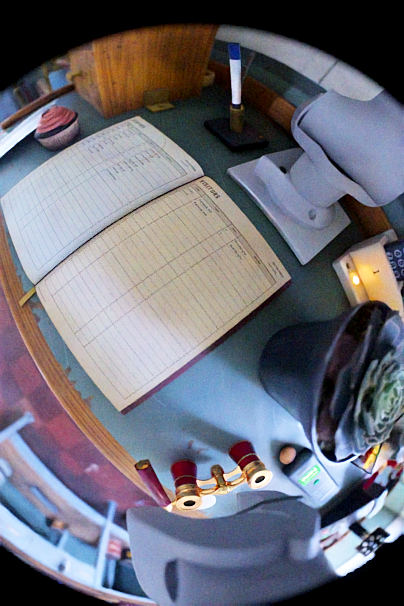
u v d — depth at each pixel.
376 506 0.145
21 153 0.139
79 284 0.147
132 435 0.160
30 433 0.885
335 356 0.085
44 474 0.677
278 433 0.183
